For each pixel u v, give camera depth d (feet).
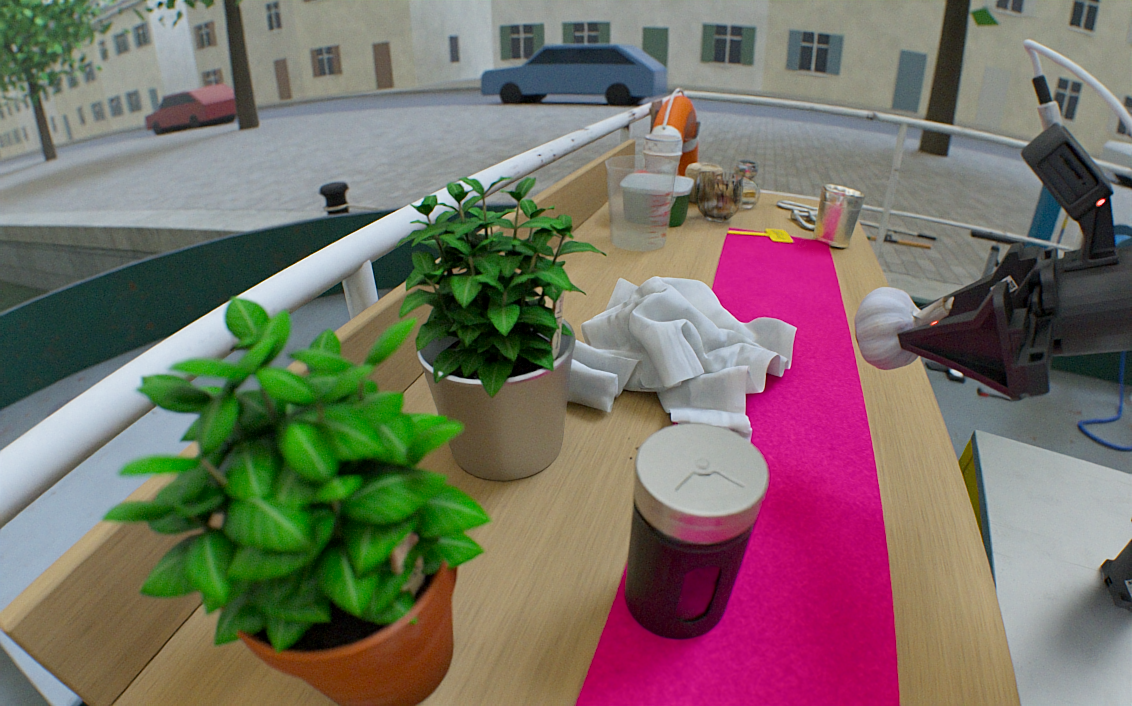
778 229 2.893
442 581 0.674
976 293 0.985
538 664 0.869
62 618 0.623
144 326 7.314
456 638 0.910
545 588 1.008
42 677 2.381
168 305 7.444
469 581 1.019
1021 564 1.336
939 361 0.941
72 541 3.370
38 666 2.436
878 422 1.425
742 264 2.387
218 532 0.527
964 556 1.009
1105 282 0.672
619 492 1.230
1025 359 0.685
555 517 1.167
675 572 0.785
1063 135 0.632
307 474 0.506
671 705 0.789
